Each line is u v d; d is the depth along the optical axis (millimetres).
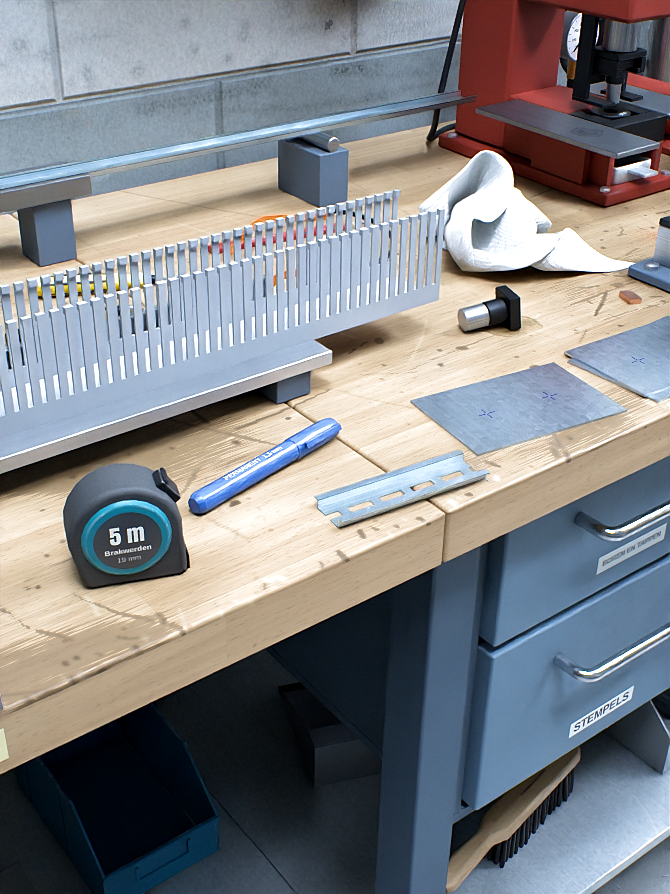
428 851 1036
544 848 1400
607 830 1425
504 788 1065
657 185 1320
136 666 652
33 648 647
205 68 1333
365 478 803
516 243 1103
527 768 1076
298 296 882
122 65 1269
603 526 922
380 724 1109
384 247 913
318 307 955
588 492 866
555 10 1355
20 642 651
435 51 1530
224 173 1365
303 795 1465
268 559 721
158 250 852
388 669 955
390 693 965
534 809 1375
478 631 949
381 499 781
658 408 894
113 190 1327
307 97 1437
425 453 832
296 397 898
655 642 1036
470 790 1046
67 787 1465
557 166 1319
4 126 1217
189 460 819
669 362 953
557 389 914
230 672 1656
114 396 815
